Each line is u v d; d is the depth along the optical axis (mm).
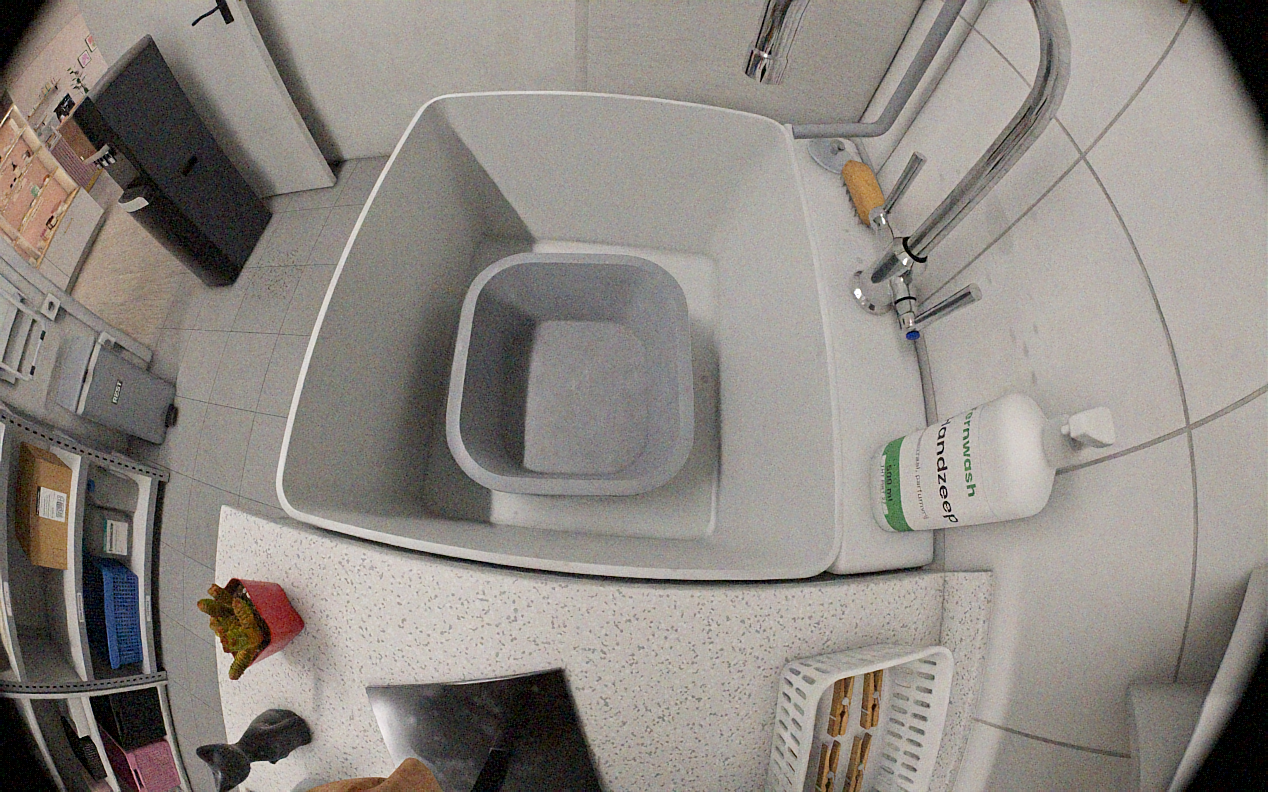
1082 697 102
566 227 719
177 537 951
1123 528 122
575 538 503
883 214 354
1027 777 105
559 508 606
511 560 295
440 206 569
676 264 755
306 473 333
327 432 368
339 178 1495
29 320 403
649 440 630
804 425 396
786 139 468
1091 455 162
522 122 514
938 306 281
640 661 254
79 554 486
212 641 849
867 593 274
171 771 467
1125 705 62
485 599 262
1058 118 158
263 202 1450
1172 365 96
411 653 243
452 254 640
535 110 496
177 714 674
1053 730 110
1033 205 210
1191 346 80
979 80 233
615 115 501
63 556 424
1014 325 246
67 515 488
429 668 241
